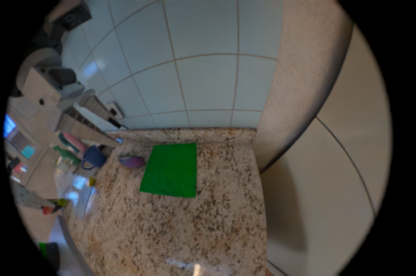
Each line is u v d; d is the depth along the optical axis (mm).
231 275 68
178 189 240
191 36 122
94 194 216
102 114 112
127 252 102
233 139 317
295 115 209
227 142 334
